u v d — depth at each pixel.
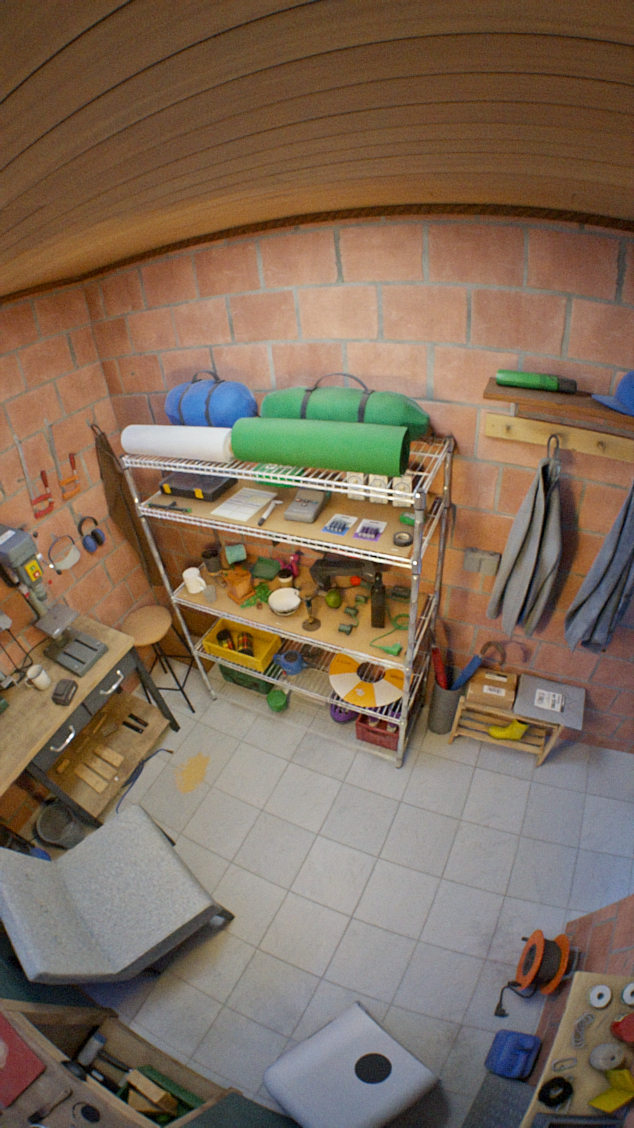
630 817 1.697
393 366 1.392
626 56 0.116
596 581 1.358
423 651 2.186
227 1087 0.941
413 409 1.287
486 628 1.917
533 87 0.214
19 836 1.733
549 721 1.729
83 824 1.935
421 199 0.923
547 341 1.119
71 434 1.884
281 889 1.690
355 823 1.931
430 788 2.036
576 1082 0.464
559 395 1.110
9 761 1.403
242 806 2.037
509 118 0.304
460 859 1.724
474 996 1.209
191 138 0.352
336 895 1.655
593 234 0.859
